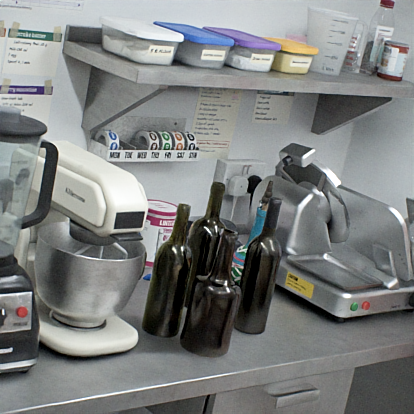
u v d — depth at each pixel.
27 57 2.493
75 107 2.621
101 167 2.194
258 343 2.446
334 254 2.929
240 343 2.426
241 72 2.591
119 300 2.202
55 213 2.337
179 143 2.772
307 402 2.472
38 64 2.517
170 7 2.706
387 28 3.040
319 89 2.716
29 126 1.961
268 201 2.565
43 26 2.495
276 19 2.943
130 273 2.190
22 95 2.516
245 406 2.339
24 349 2.041
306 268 2.726
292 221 2.807
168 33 2.458
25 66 2.497
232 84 2.527
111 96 2.558
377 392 3.236
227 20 2.836
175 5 2.714
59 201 2.206
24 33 2.468
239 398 2.318
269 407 2.392
